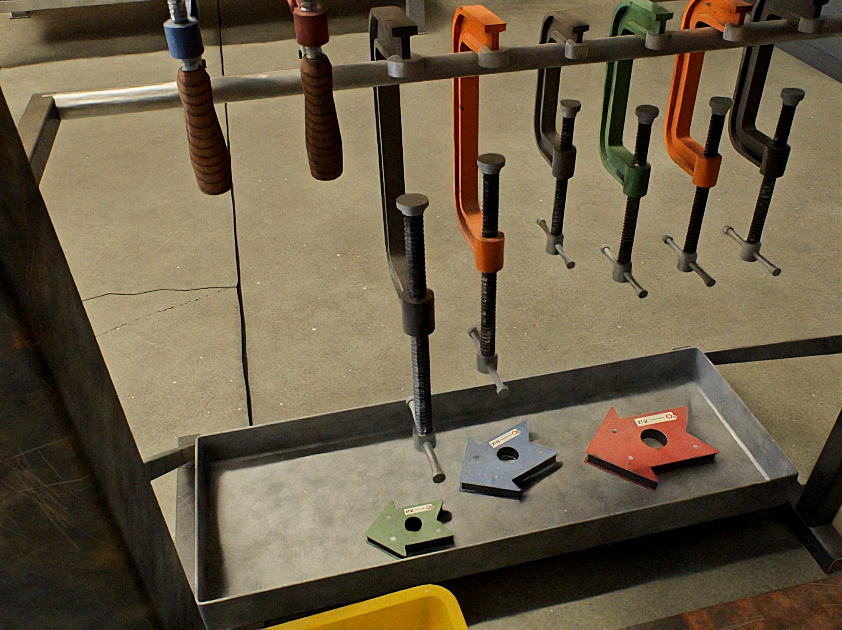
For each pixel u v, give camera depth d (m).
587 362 1.173
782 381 1.132
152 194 1.621
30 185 0.304
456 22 0.684
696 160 0.734
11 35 2.480
